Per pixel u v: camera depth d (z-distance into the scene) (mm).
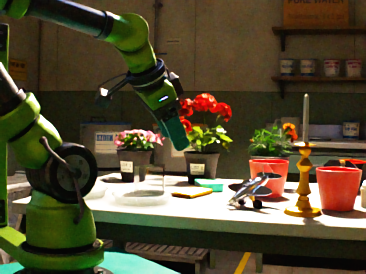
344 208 1128
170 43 3944
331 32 3535
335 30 3444
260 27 3754
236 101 3825
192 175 1548
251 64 3783
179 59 3933
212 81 3869
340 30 3435
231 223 1045
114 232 1158
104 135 3570
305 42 3669
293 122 3715
